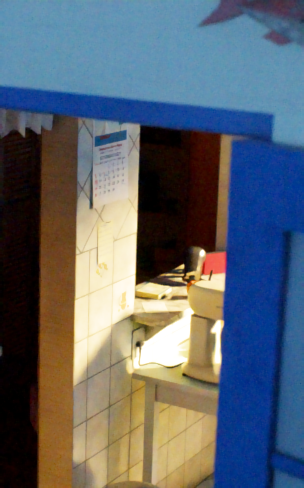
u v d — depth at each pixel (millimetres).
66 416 4154
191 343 4414
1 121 3613
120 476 4527
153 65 1536
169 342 4718
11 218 5755
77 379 4126
